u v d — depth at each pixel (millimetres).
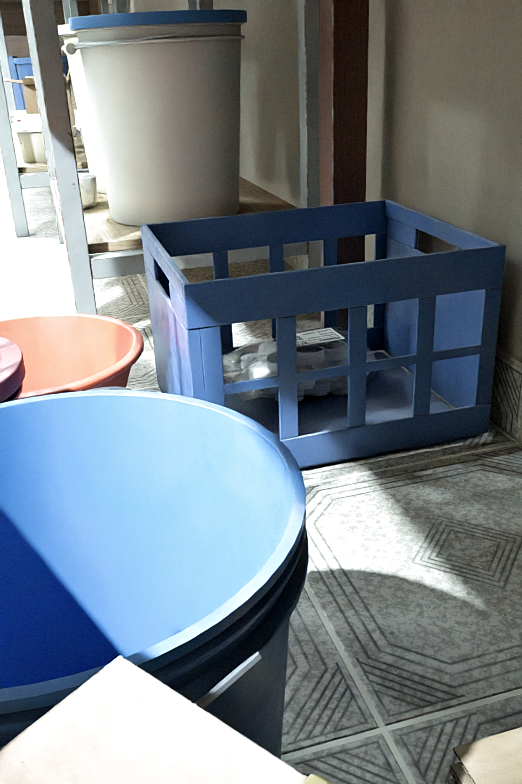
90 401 476
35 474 485
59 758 172
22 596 506
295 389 821
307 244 1332
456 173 965
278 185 1695
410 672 589
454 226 912
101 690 190
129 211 1351
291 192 1615
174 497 489
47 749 175
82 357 1084
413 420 880
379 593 674
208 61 1243
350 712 556
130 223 1363
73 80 1613
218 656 298
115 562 518
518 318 883
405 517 779
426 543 737
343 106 1073
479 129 900
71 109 2637
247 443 432
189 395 811
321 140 1129
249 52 1752
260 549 442
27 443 477
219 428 449
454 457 885
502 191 875
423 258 800
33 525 495
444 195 1002
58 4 4331
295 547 328
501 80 844
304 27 1187
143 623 534
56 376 1095
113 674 195
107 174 1359
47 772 169
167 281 1038
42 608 516
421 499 808
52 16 1085
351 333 813
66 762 171
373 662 600
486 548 726
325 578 696
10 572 496
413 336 1066
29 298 1537
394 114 1104
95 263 1240
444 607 654
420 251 1013
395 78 1084
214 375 788
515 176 847
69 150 1161
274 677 356
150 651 270
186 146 1284
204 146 1298
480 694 566
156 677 273
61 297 1533
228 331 1092
